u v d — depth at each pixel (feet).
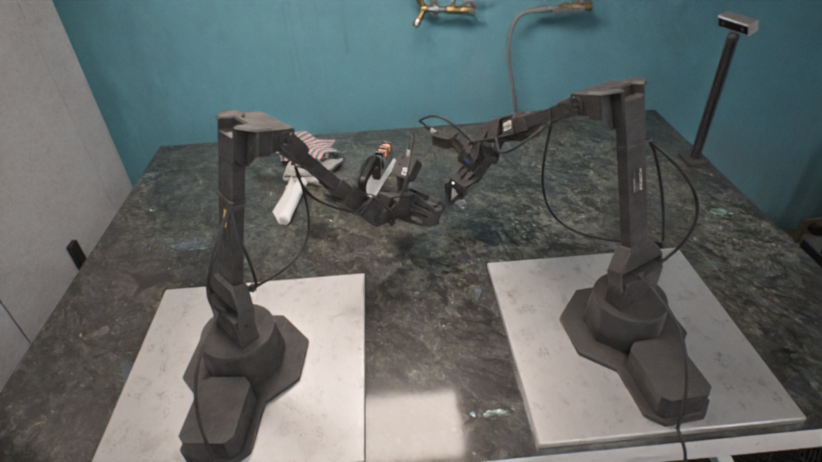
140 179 4.886
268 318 2.974
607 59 6.474
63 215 4.440
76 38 5.946
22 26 4.104
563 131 5.283
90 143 4.908
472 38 6.219
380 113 6.717
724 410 2.688
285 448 2.626
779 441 2.671
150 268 3.854
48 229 4.238
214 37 6.032
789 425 2.654
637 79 2.594
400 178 3.431
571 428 2.645
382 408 2.834
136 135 6.693
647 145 4.984
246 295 2.704
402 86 6.520
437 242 3.952
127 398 2.904
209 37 6.029
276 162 5.031
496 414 2.776
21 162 3.987
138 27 5.916
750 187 7.781
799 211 8.114
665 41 6.383
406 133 5.397
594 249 3.809
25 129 4.056
